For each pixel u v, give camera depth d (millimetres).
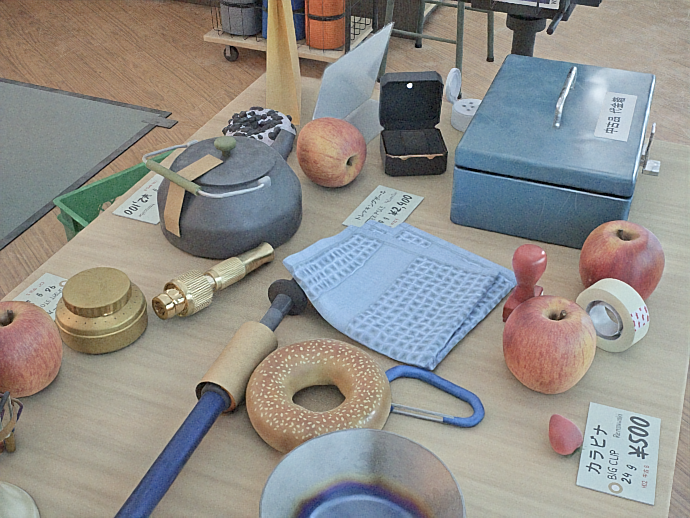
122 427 620
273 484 530
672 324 711
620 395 645
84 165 2328
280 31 939
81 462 594
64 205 1712
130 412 632
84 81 2762
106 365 672
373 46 957
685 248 797
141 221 833
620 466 590
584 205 765
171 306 691
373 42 950
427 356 654
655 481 579
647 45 2995
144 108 2599
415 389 651
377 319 695
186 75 2798
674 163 921
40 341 614
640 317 654
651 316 719
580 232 782
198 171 768
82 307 661
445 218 837
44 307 726
